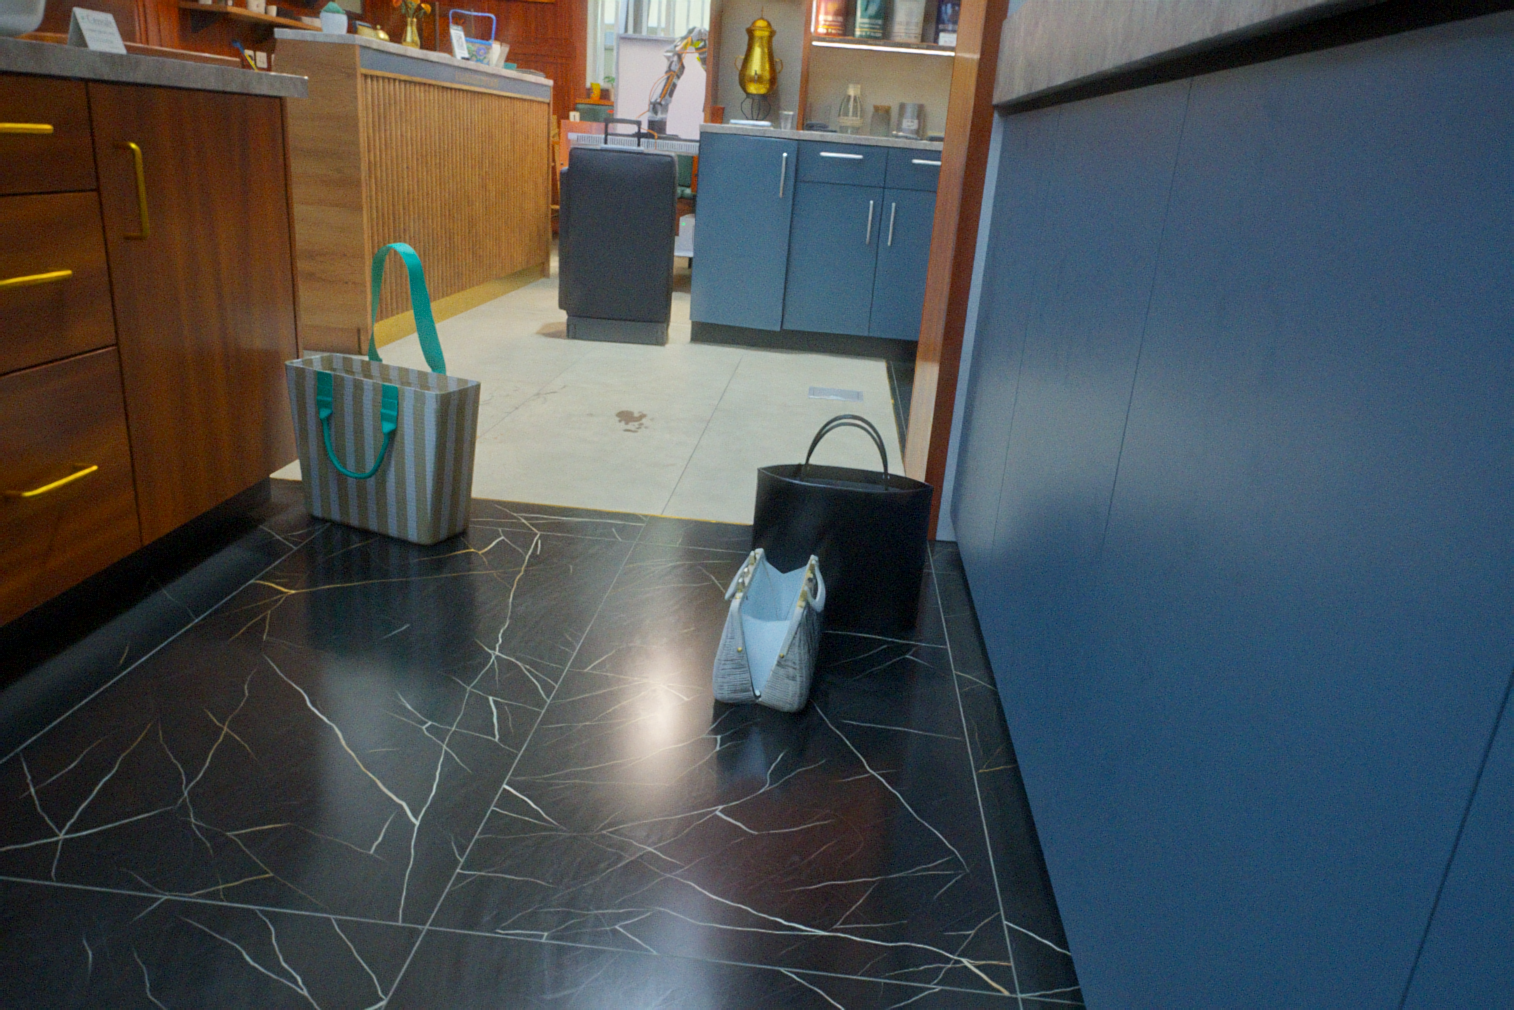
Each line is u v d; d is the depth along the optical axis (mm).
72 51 1493
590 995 1085
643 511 2483
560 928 1172
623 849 1309
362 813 1337
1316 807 619
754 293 4421
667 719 1608
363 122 3626
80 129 1567
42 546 1572
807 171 4277
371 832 1303
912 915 1236
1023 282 1752
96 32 1577
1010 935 1217
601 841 1321
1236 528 775
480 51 4873
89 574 1680
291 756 1442
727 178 4296
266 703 1564
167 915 1145
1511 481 473
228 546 2102
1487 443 493
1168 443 944
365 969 1095
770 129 4227
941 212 2628
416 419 2084
